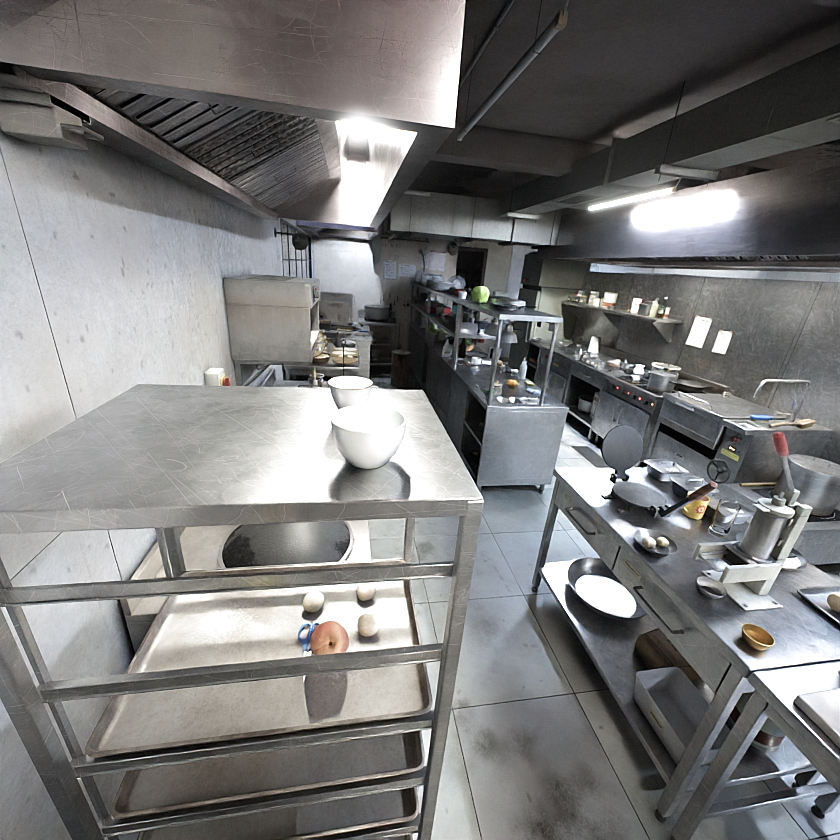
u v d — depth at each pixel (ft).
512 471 10.936
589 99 8.223
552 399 11.028
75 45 2.060
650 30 5.835
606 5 5.380
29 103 2.328
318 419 2.384
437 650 2.132
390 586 3.392
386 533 9.366
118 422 2.132
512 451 10.679
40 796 2.751
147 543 4.186
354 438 1.709
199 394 2.637
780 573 4.853
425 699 2.504
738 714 5.067
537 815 4.680
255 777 2.568
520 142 10.525
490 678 6.215
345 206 9.624
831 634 4.029
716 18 5.465
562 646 6.851
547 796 4.859
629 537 5.311
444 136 2.648
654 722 5.010
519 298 22.293
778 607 4.294
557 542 9.529
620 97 8.025
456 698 5.886
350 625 2.999
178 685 1.920
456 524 9.901
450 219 16.336
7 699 1.686
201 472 1.719
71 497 1.482
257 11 2.124
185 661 2.643
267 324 6.962
